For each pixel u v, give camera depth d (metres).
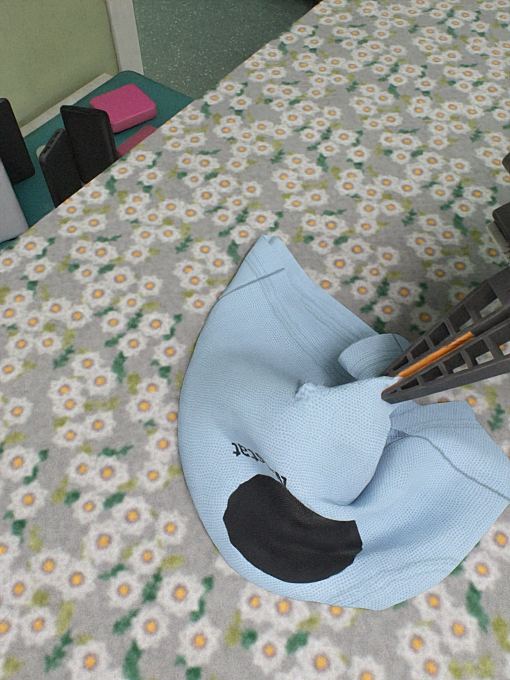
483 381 0.414
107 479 0.375
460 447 0.364
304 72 0.622
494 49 0.645
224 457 0.354
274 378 0.349
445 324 0.314
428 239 0.489
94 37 1.218
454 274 0.468
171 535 0.356
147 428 0.395
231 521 0.343
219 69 2.000
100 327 0.441
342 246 0.485
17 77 1.118
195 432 0.367
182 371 0.420
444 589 0.338
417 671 0.316
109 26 1.235
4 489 0.372
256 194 0.520
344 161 0.544
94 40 1.222
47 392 0.410
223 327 0.420
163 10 2.213
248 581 0.341
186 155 0.549
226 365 0.378
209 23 2.162
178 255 0.480
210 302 0.454
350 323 0.440
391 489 0.335
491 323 0.304
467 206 0.511
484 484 0.355
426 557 0.332
